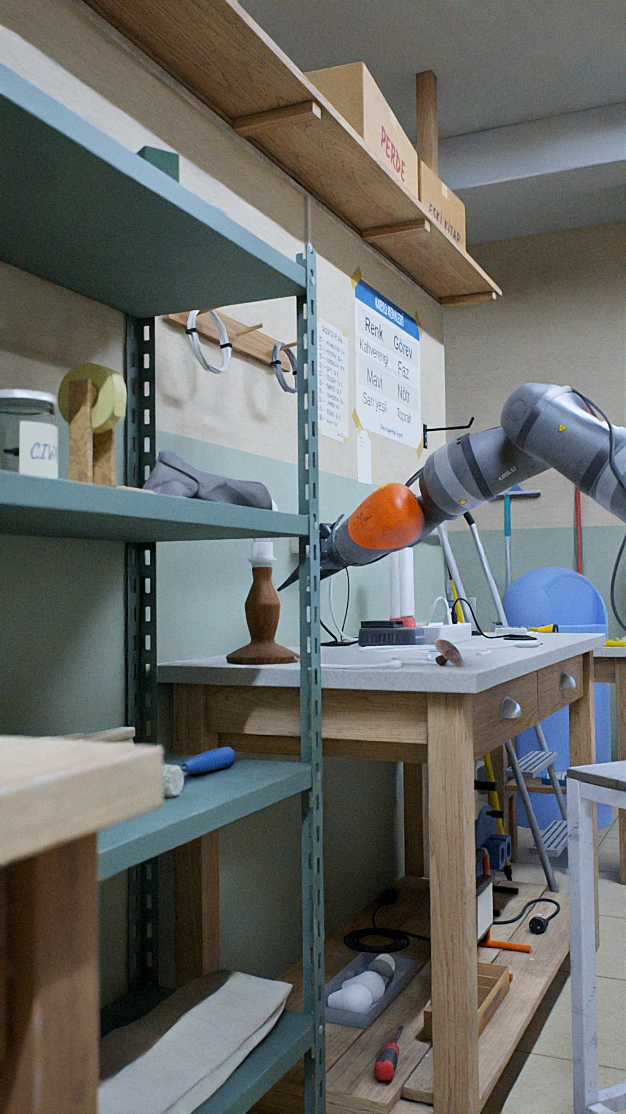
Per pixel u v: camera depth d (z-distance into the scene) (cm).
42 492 101.4
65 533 146.7
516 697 199.3
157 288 160.6
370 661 181.1
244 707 176.5
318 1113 156.9
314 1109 166.7
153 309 172.5
